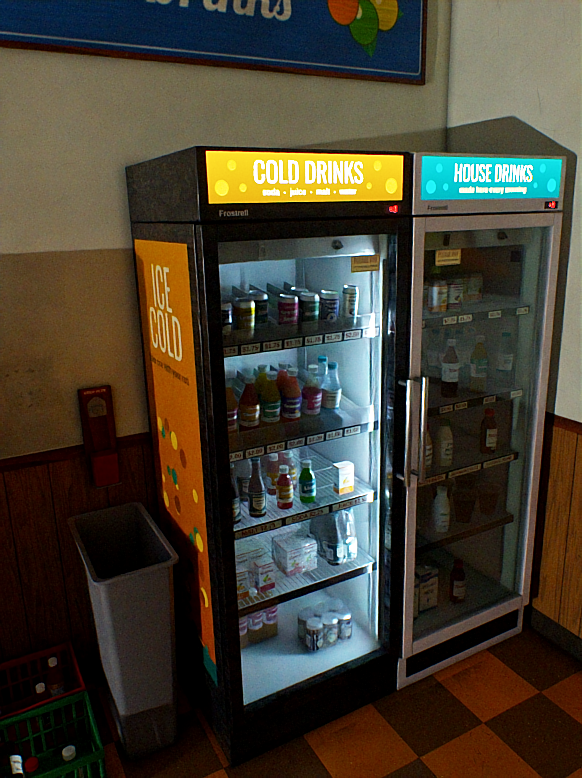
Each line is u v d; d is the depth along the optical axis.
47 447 2.284
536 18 2.341
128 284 2.294
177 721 2.234
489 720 2.316
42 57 2.002
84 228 2.178
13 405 2.195
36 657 2.421
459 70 2.711
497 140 2.587
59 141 2.079
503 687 2.474
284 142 2.465
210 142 2.323
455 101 2.759
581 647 2.595
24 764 2.160
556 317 2.462
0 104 1.975
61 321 2.210
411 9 2.591
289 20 2.352
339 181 1.809
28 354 2.181
